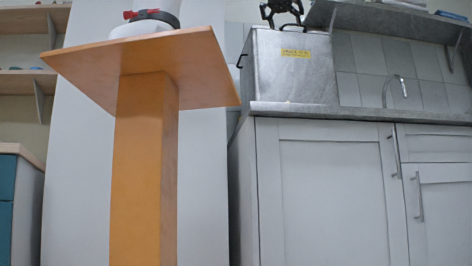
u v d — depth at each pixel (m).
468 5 2.364
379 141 1.224
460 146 1.287
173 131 0.786
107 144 1.234
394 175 1.176
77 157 1.204
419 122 1.271
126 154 0.716
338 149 1.199
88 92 0.843
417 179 1.158
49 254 1.092
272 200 1.106
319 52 1.497
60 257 1.096
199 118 1.313
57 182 1.167
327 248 1.094
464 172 1.246
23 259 1.041
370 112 1.206
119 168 0.710
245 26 1.956
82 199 1.165
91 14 1.375
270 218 1.088
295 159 1.165
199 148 1.280
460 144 1.289
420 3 1.917
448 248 1.153
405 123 1.264
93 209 1.162
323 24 1.995
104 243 1.134
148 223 0.668
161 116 0.727
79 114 1.249
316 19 1.957
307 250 1.083
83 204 1.161
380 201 1.167
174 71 0.764
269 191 1.113
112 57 0.698
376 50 2.052
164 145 0.724
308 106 1.175
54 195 1.153
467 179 1.240
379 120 1.245
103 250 1.127
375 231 1.133
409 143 1.251
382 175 1.194
